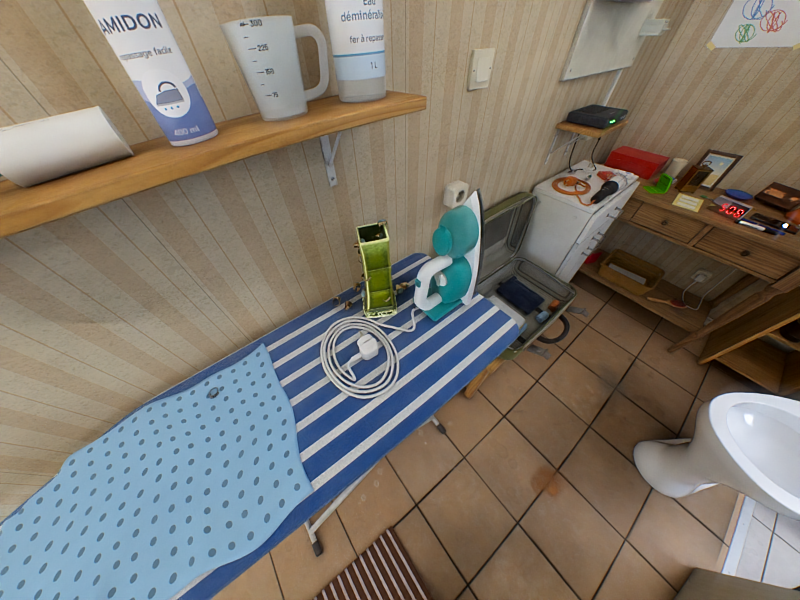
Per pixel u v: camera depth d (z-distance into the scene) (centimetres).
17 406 38.2
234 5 27.9
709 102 106.2
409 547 91.0
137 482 39.1
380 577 85.3
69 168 22.5
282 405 46.9
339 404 46.7
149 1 19.3
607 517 91.7
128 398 50.5
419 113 52.4
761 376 112.7
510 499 98.6
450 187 71.1
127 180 21.7
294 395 48.3
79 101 25.2
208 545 33.2
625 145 138.4
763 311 112.6
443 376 49.1
